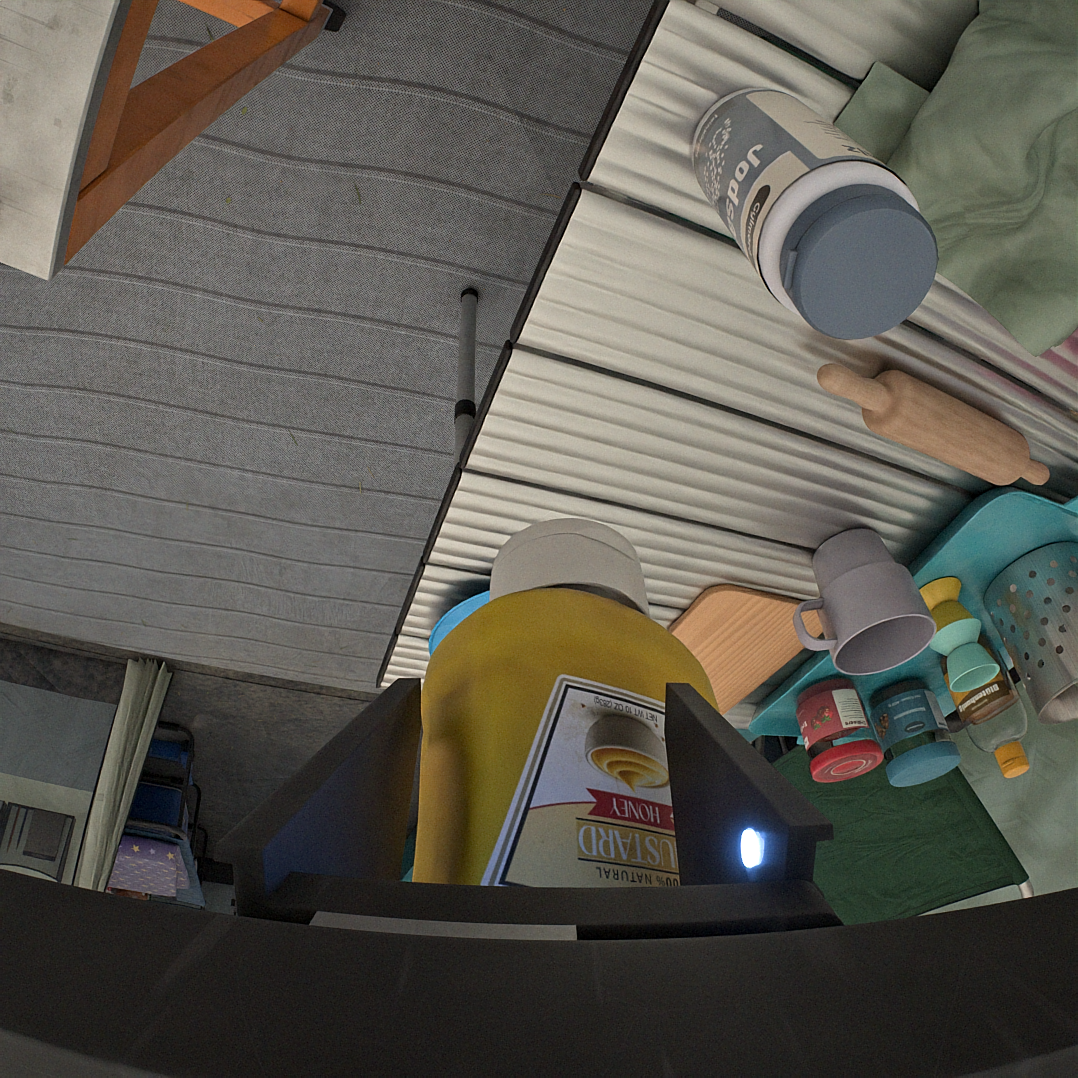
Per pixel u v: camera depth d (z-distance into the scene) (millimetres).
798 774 1267
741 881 76
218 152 882
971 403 427
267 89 825
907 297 214
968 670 518
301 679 1980
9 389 1134
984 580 586
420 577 524
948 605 563
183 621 1730
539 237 1041
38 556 1497
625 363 392
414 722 127
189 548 1518
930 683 737
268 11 595
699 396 414
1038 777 1246
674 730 123
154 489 1370
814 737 664
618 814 119
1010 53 214
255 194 939
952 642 546
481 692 129
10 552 1478
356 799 85
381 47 803
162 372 1157
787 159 216
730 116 260
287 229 989
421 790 136
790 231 211
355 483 1408
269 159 902
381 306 1111
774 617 588
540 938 52
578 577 162
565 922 54
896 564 482
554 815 114
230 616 1725
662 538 509
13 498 1346
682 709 117
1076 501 477
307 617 1747
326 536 1521
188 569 1573
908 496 494
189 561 1552
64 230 265
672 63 268
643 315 368
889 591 462
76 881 1442
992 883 930
